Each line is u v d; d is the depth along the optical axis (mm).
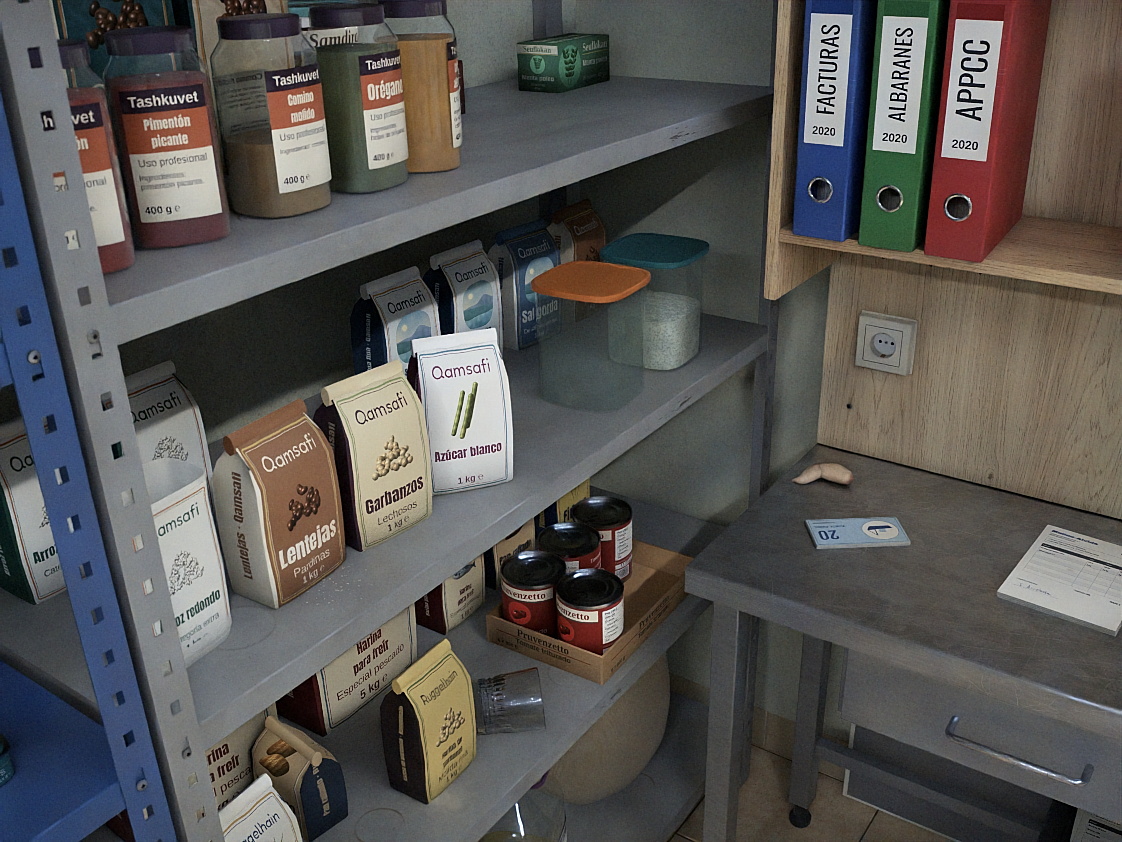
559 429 1448
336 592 1112
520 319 1690
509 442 1295
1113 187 1392
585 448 1396
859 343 1658
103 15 1010
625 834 1873
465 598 1722
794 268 1501
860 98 1310
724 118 1470
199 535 981
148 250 900
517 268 1656
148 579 940
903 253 1343
